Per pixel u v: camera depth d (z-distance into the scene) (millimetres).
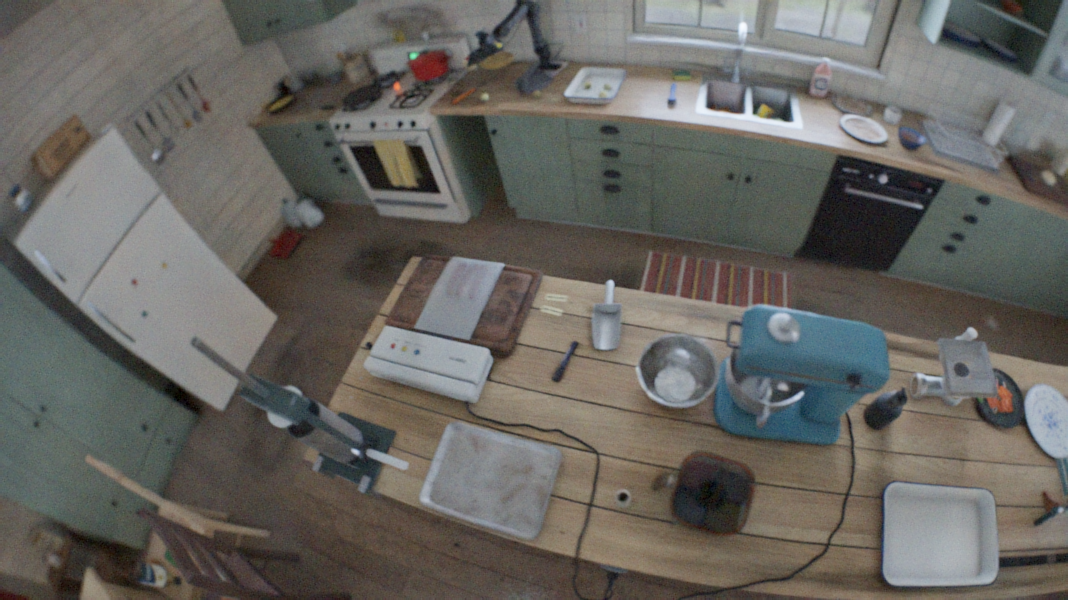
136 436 1532
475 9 2136
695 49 2125
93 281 1133
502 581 1618
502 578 1625
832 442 1012
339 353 2297
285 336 2380
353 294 2553
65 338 1079
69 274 990
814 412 1003
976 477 937
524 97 2105
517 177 2483
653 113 1948
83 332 1402
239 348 2128
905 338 1208
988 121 1878
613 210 2546
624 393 1153
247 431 1998
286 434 1997
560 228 2793
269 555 1427
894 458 999
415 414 1130
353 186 2846
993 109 1808
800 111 1967
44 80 795
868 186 1936
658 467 1035
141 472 1543
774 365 847
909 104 2002
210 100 2034
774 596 1537
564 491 1007
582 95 2079
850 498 953
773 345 822
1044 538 796
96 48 1055
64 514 958
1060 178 1692
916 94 1938
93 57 1060
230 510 1721
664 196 2366
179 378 1701
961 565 809
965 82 1763
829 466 1005
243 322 2141
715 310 1296
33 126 822
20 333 803
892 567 838
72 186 929
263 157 2646
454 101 2106
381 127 2201
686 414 1112
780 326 828
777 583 854
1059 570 729
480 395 1161
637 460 1047
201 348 578
